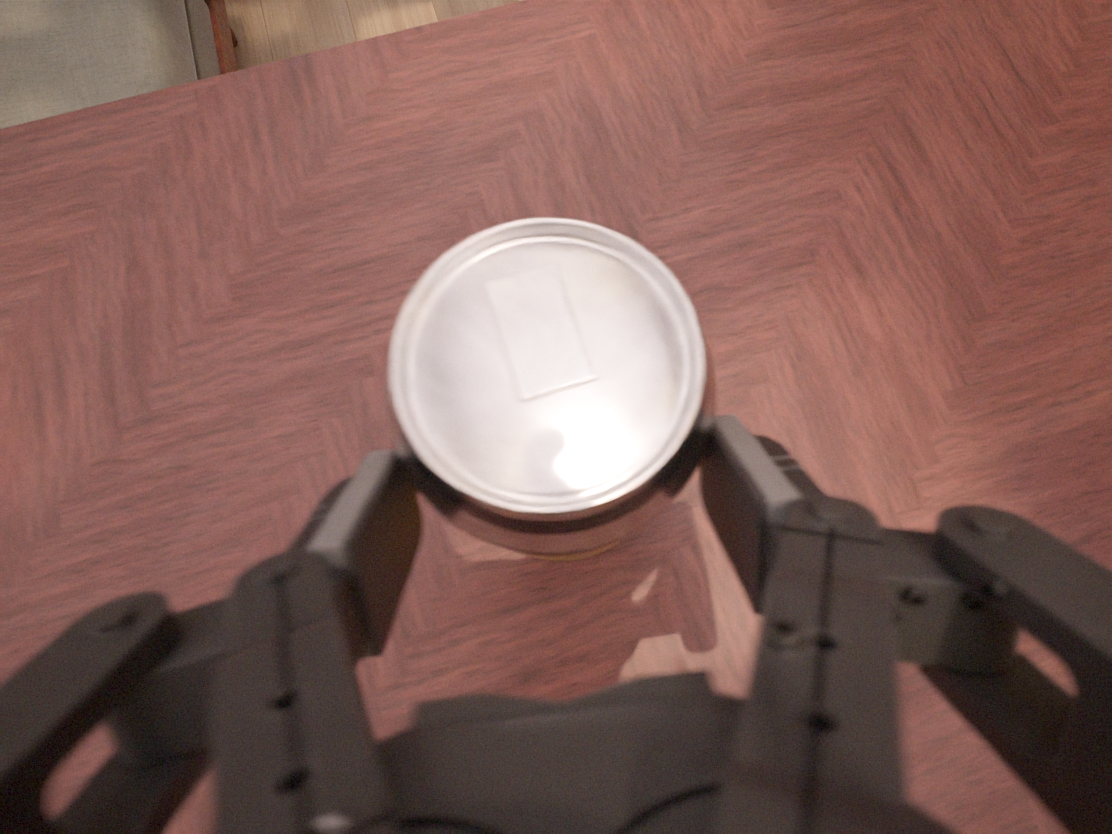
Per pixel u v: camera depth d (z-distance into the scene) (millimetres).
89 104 852
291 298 231
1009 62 261
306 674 57
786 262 235
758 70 260
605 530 105
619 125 252
